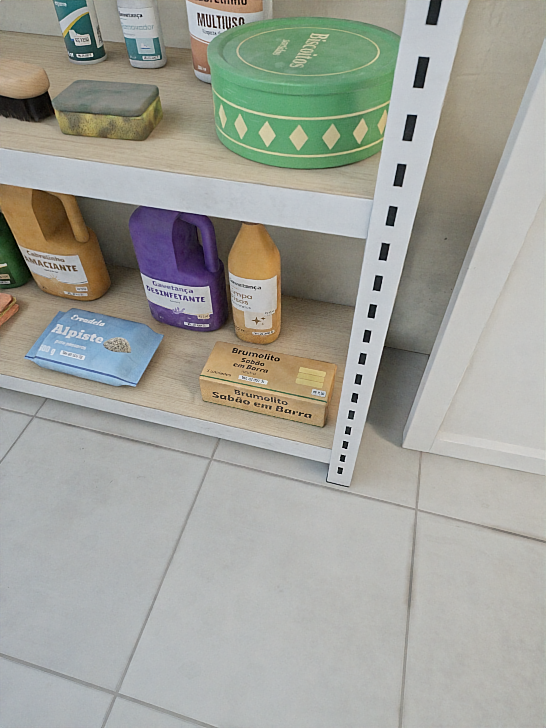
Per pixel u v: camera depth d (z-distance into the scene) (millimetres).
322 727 606
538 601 698
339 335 909
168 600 702
